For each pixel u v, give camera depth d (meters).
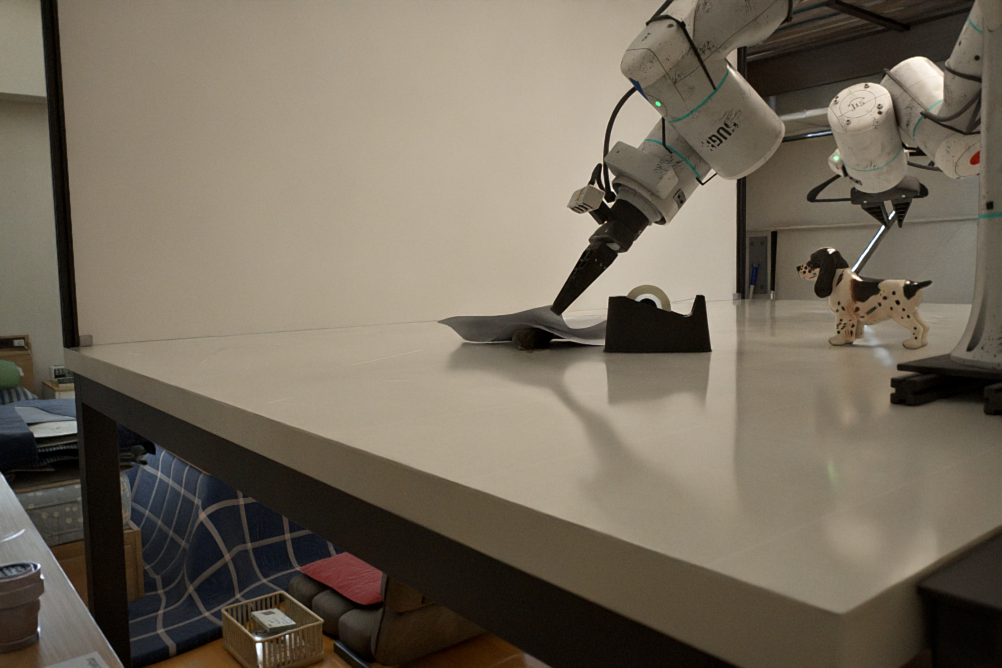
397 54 1.605
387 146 1.602
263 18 1.429
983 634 0.273
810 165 3.611
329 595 2.262
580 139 1.937
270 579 2.553
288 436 0.589
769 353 0.975
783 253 3.748
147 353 1.129
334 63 1.520
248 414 0.649
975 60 1.127
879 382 0.730
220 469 0.741
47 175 3.973
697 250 2.245
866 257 3.041
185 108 1.352
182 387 0.789
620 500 0.383
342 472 0.524
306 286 1.507
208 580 2.400
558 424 0.568
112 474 1.254
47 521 2.223
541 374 0.829
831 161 1.453
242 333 1.434
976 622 0.275
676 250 2.187
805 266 1.075
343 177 1.544
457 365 0.919
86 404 1.195
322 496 0.573
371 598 2.157
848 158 1.371
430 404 0.662
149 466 3.018
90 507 1.236
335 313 1.548
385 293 1.616
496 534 0.396
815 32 3.319
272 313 1.467
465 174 1.726
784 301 2.189
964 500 0.372
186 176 1.359
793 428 0.538
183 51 1.345
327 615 2.196
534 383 0.767
